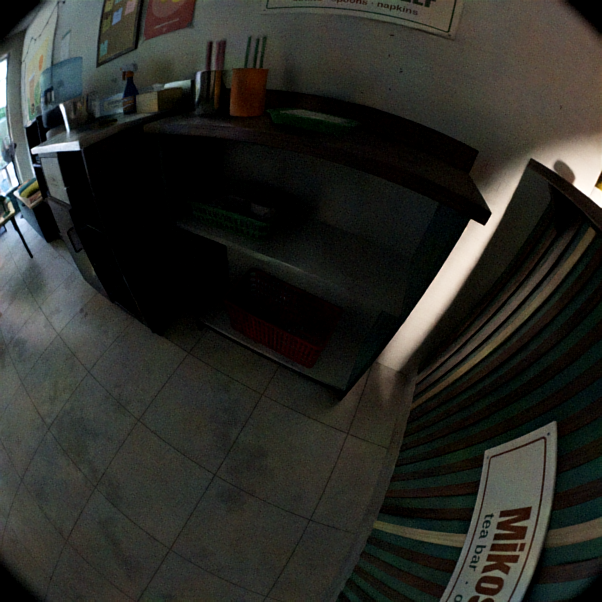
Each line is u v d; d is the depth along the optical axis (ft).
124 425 2.623
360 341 3.783
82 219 2.404
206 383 3.313
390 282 2.179
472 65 0.980
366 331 3.573
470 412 1.726
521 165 1.342
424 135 1.573
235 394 3.291
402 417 3.161
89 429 2.399
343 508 2.455
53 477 1.667
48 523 1.086
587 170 0.928
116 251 2.191
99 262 2.925
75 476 1.863
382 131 1.701
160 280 3.112
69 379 2.744
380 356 3.834
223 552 1.853
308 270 2.109
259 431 3.012
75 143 1.180
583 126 0.701
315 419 3.235
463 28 0.750
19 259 3.991
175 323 3.848
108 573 1.042
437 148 1.599
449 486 1.387
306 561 1.919
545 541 0.337
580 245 0.928
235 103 1.506
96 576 0.890
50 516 1.198
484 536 0.716
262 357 3.737
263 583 1.629
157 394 3.043
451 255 2.256
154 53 1.597
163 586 1.250
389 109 1.583
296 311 3.703
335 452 2.959
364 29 1.103
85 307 3.650
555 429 0.737
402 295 2.095
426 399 2.688
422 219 2.158
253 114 1.599
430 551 1.036
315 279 2.102
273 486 2.561
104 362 3.118
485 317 2.114
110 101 2.190
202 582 1.472
